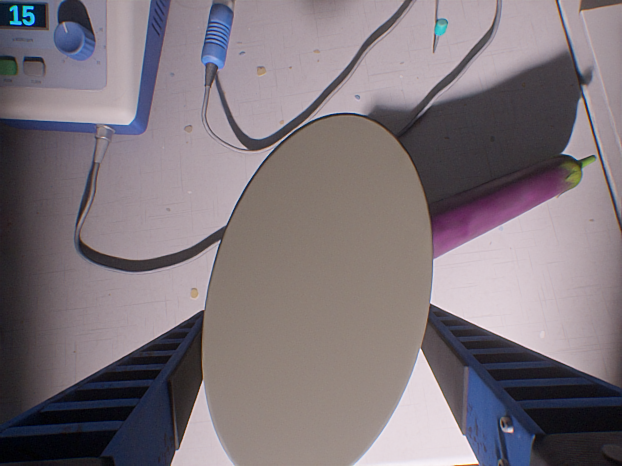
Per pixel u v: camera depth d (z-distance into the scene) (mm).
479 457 107
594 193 399
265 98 455
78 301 425
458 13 455
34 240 445
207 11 486
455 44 447
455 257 399
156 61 455
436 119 431
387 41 456
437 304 391
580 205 398
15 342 422
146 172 449
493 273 392
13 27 413
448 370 124
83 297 426
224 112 456
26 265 439
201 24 483
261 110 452
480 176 413
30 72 411
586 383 99
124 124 427
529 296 385
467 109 430
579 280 384
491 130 423
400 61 449
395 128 433
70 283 430
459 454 362
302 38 467
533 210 401
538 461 79
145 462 94
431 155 423
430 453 365
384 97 442
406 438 369
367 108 441
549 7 446
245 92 459
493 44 443
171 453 111
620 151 403
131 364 123
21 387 412
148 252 430
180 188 442
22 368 416
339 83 446
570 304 380
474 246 399
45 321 424
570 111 419
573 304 380
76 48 391
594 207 397
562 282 385
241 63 467
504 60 438
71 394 104
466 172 416
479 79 436
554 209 400
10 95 421
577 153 409
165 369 113
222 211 432
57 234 444
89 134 466
